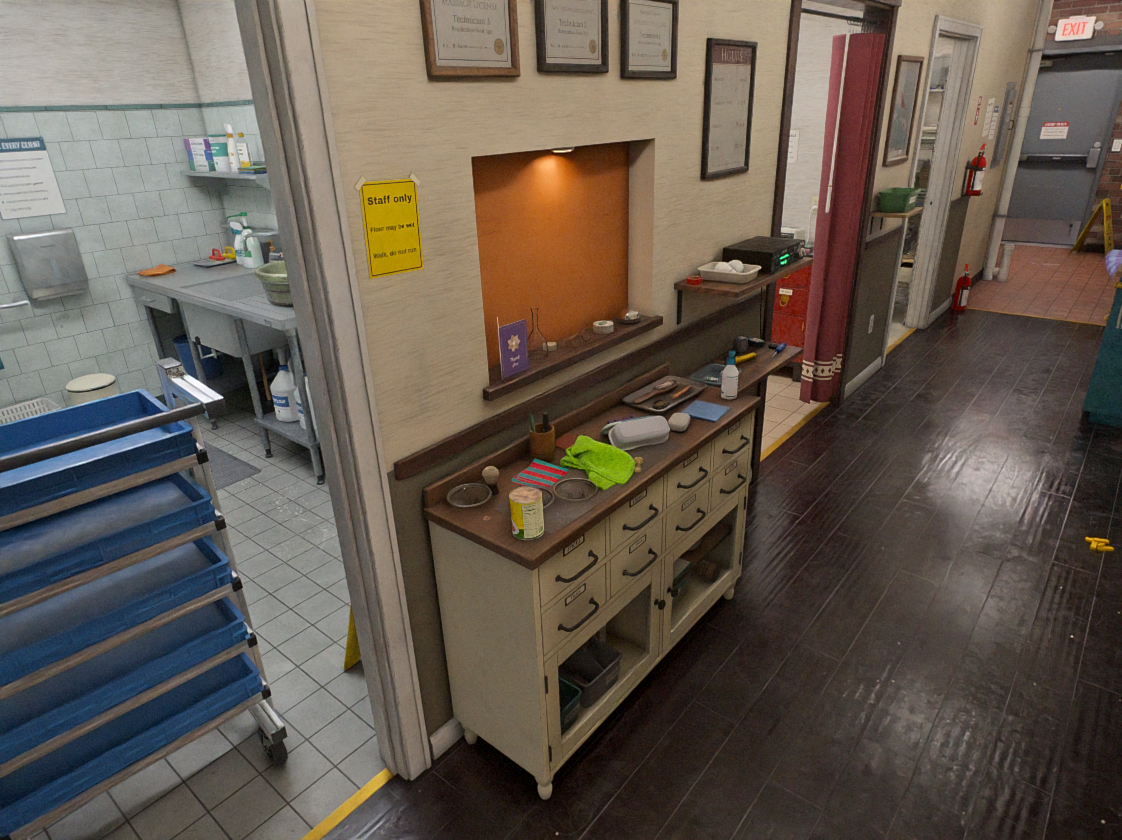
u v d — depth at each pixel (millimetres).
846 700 2207
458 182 1637
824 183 3615
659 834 1825
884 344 4836
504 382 1897
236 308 3467
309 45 1277
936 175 5246
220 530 1896
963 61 4903
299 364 3368
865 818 1846
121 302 4328
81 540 1660
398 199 1518
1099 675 2267
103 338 4298
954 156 5139
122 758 1710
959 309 6108
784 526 3119
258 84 1303
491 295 1947
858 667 2333
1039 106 8141
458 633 1891
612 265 2355
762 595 2689
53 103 3852
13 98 3718
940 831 1807
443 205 1619
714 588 2473
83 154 4003
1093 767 1962
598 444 1926
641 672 2165
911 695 2217
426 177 1564
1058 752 2010
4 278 3859
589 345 2165
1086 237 8066
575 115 1893
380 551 1698
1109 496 3252
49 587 1488
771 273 2580
